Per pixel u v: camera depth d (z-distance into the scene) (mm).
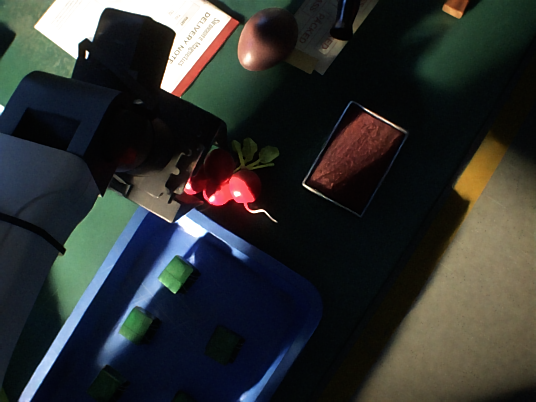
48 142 389
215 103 706
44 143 391
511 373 1361
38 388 652
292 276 645
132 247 672
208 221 659
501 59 687
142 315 644
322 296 669
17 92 390
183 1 723
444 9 690
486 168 1424
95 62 445
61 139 386
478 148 1431
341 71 699
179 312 677
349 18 676
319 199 683
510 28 690
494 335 1376
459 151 677
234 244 654
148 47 464
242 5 719
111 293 678
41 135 388
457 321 1387
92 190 400
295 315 665
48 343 687
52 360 654
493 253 1399
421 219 672
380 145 673
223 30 714
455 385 1369
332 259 674
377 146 673
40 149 372
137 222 665
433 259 1408
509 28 691
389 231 672
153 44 466
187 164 566
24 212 355
